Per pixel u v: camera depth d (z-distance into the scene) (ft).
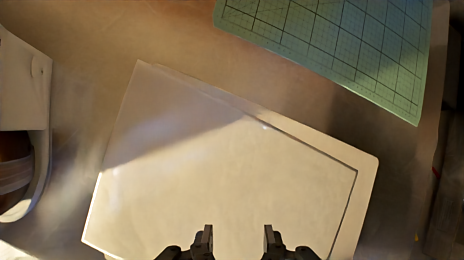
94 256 1.506
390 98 1.910
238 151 1.654
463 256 1.997
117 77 1.526
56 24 1.436
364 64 1.855
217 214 1.633
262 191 1.689
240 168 1.658
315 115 1.786
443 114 2.585
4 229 1.373
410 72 1.956
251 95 1.693
